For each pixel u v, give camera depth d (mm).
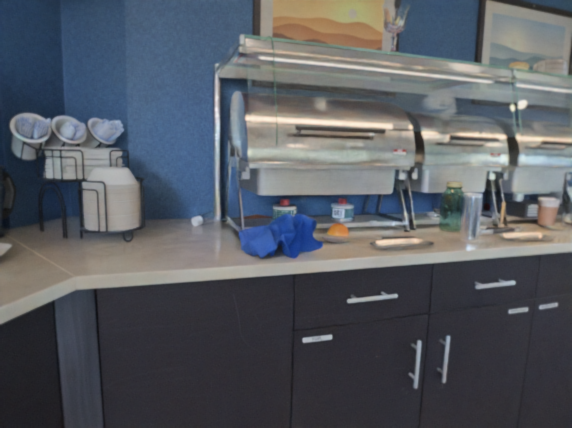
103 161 1289
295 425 1118
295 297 1057
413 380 1228
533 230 1534
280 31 1604
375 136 1329
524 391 1399
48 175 1245
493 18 1914
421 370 1232
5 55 1266
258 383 1061
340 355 1129
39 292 762
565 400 1482
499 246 1248
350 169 1350
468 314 1258
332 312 1100
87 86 1502
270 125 1219
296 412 1112
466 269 1227
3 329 714
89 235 1255
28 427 777
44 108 1436
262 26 1579
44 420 817
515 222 1711
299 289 1058
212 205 1636
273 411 1089
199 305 979
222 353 1016
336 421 1160
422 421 1266
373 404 1193
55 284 804
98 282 873
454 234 1420
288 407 1102
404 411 1236
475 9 1889
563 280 1375
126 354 940
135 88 1480
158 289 942
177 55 1508
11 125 1210
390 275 1142
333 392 1141
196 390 1009
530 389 1407
